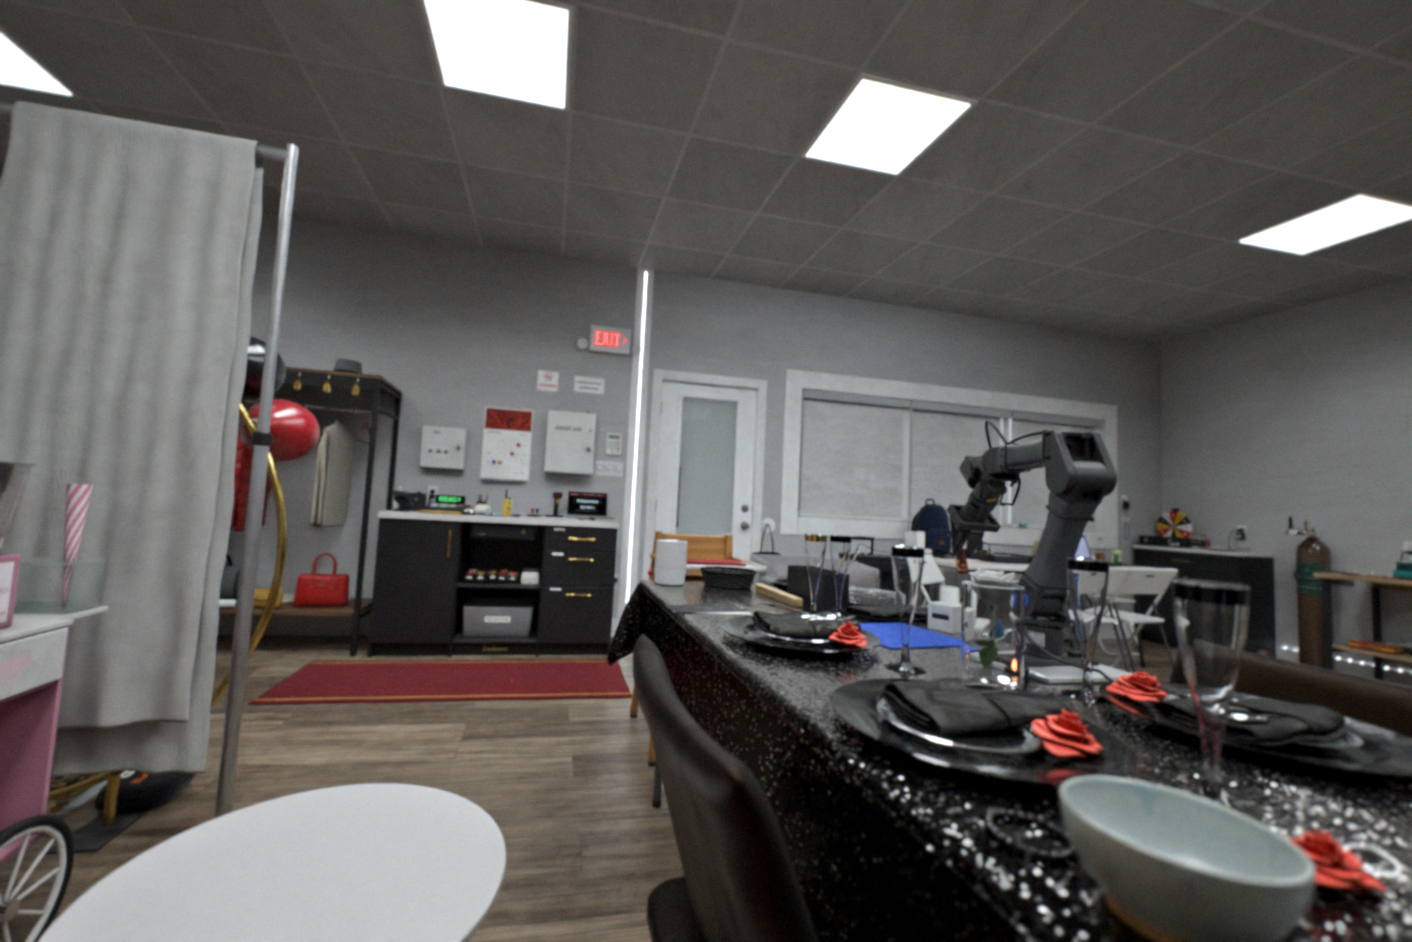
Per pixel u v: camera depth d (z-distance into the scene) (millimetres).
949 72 2387
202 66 2578
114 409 1502
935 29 2182
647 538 4378
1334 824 529
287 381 3416
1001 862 441
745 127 2794
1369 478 4116
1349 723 775
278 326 1615
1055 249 3850
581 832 1710
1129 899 365
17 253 1471
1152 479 5490
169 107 2872
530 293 4313
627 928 1331
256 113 2883
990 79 2412
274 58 2507
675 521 4440
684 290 4578
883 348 4939
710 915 581
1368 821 538
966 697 724
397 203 3702
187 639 1501
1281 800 572
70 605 1456
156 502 1502
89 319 1499
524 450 4227
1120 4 2038
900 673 973
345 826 843
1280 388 4656
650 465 4416
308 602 3494
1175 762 657
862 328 4906
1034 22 2129
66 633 1202
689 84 2531
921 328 5033
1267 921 327
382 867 755
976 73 2384
